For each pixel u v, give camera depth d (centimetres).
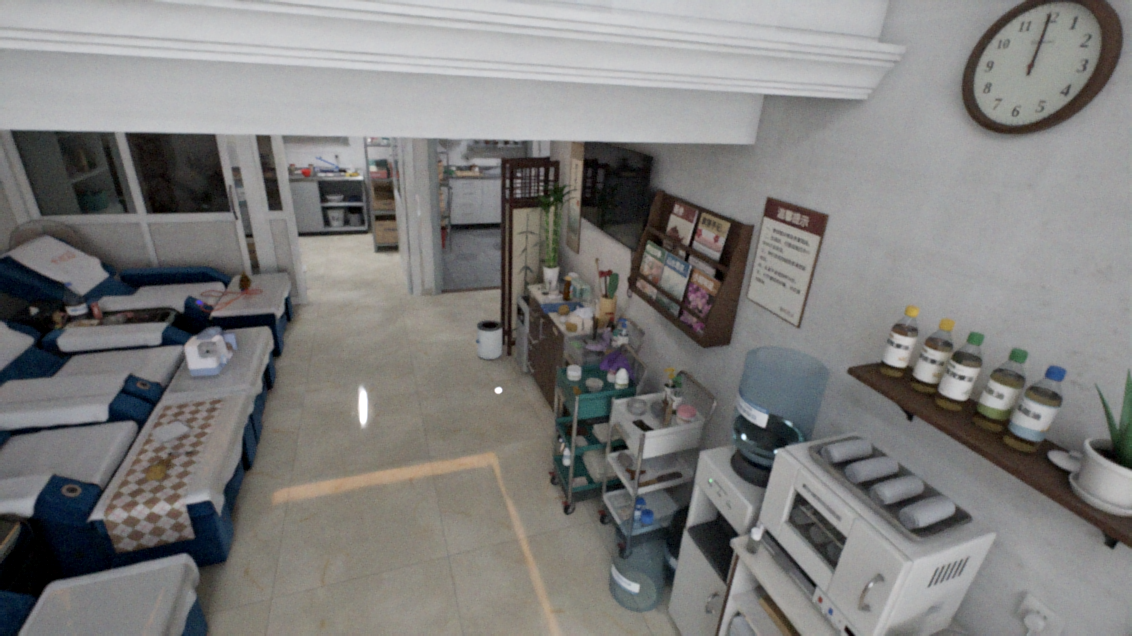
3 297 409.8
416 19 108.9
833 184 178.5
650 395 266.7
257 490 299.6
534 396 404.5
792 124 193.0
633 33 123.7
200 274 457.2
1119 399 113.7
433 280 575.4
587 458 307.3
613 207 326.7
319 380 408.9
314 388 398.3
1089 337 117.5
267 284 467.0
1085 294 117.5
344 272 630.4
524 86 173.5
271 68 148.4
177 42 101.8
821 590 149.9
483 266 677.8
